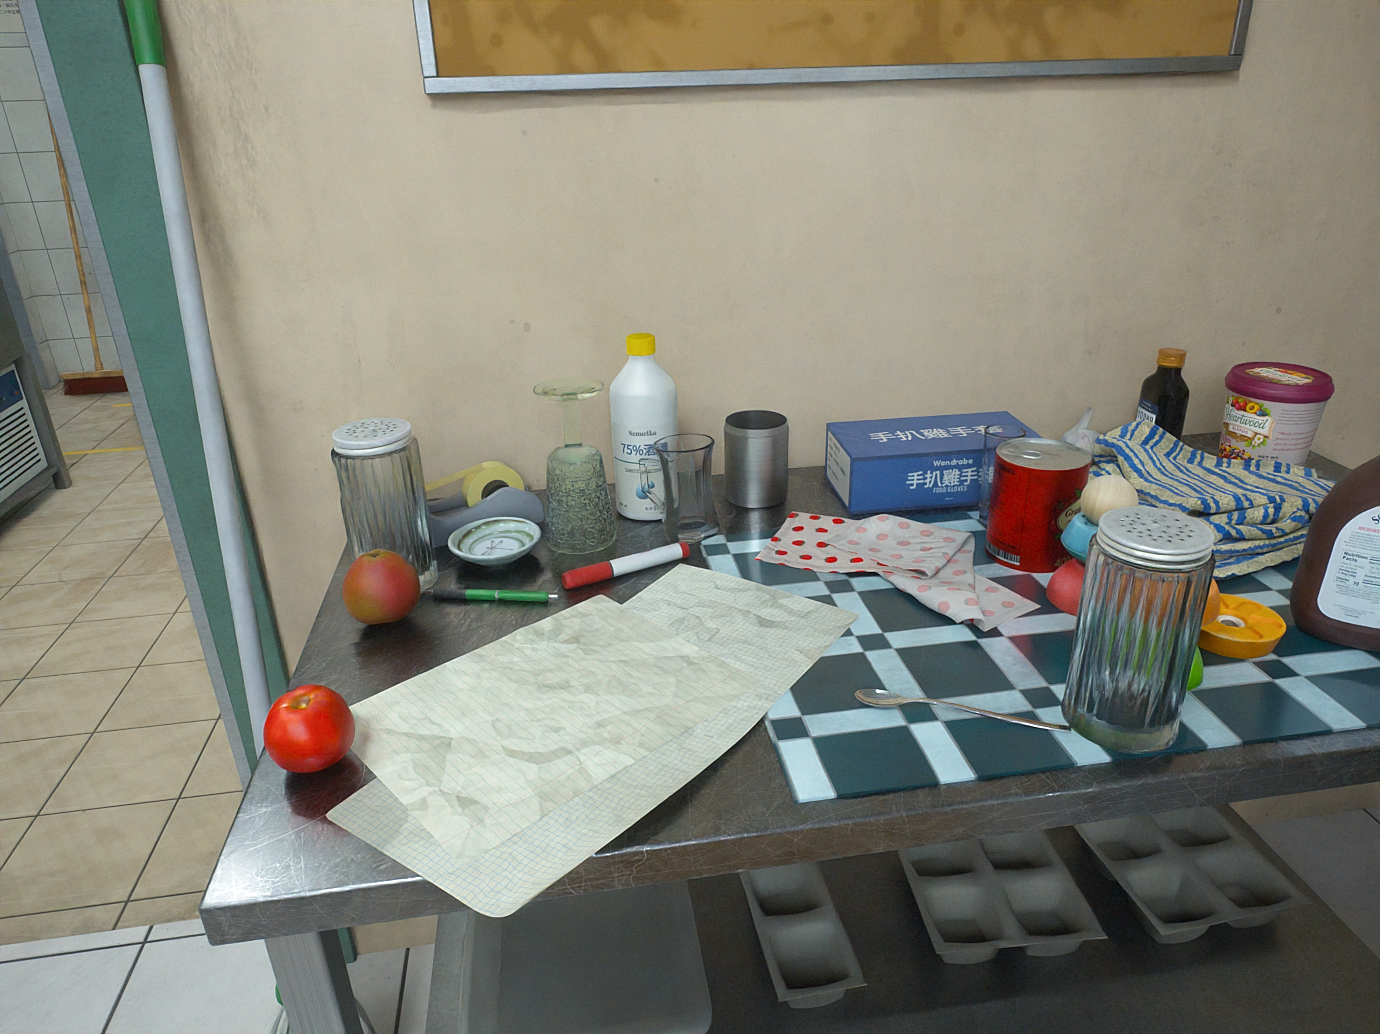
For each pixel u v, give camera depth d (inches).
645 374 39.51
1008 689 29.43
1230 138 44.63
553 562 38.41
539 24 37.79
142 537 112.06
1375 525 28.98
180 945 57.85
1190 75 43.12
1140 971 44.25
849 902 48.42
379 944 56.79
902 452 41.08
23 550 109.67
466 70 38.05
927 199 43.57
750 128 41.09
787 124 41.26
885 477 41.26
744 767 26.59
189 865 63.87
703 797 25.52
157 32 35.38
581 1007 43.31
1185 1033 41.34
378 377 42.98
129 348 40.58
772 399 46.41
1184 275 47.13
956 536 37.82
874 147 42.24
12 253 163.33
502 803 25.43
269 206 39.39
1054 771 26.09
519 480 41.48
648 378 39.49
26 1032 52.72
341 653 32.58
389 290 41.50
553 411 44.92
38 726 78.59
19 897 61.70
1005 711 28.42
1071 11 40.74
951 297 45.69
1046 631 32.44
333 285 41.06
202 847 65.37
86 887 62.33
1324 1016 41.90
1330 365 50.60
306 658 32.35
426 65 37.55
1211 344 48.96
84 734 77.42
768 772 26.37
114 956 57.24
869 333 45.79
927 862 50.64
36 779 72.44
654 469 40.66
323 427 43.52
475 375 43.63
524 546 38.95
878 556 37.18
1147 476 41.24
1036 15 40.58
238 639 40.32
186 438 42.13
